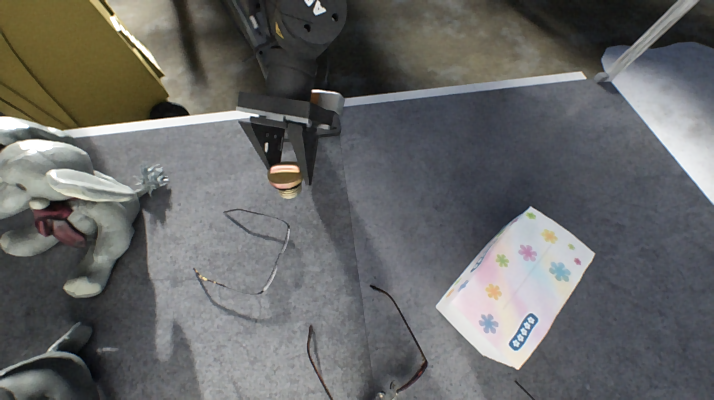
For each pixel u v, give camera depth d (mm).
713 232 464
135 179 540
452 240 468
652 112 1510
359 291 432
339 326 410
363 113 608
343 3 225
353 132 583
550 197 502
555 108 602
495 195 506
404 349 394
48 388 318
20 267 462
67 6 974
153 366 391
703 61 1656
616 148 549
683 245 455
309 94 311
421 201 503
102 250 407
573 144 556
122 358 396
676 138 1409
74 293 401
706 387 366
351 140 573
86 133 602
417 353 391
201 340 405
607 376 374
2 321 423
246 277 446
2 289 446
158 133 594
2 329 418
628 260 446
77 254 471
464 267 446
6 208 346
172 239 480
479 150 554
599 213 485
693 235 463
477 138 568
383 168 539
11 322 422
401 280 439
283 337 404
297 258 459
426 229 478
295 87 292
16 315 427
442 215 490
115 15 1511
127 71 1231
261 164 550
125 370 389
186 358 394
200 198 516
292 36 226
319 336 404
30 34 967
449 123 589
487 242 465
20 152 340
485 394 367
